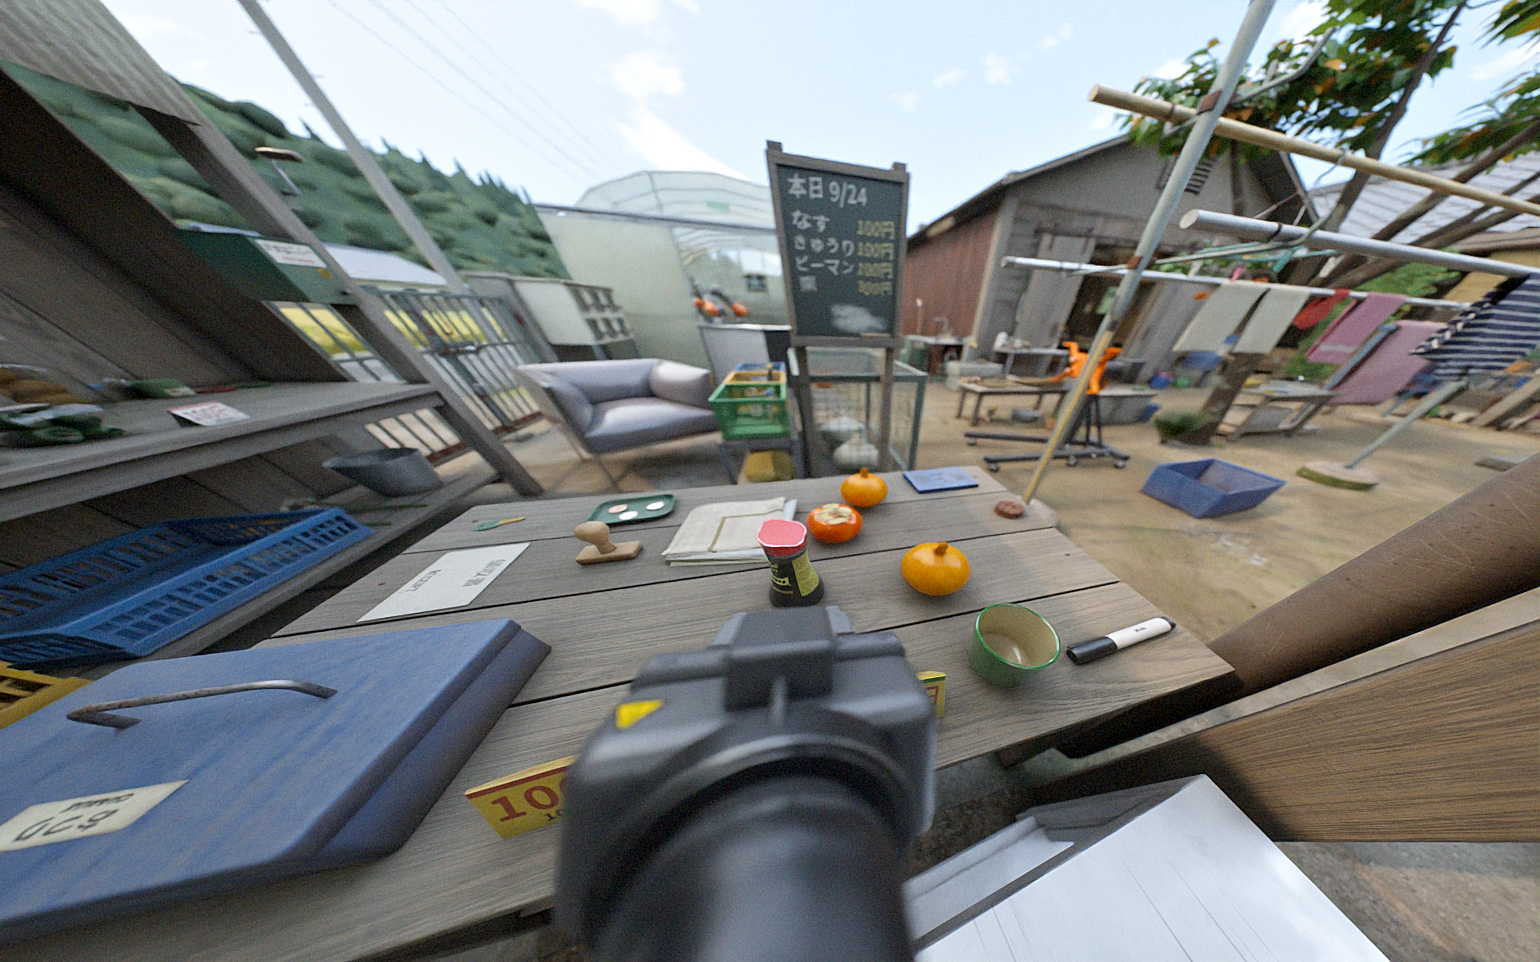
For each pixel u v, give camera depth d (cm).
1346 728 24.1
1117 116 204.8
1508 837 18.7
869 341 120.6
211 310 102.6
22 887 14.1
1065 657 32.1
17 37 60.0
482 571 38.9
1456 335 98.4
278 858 15.2
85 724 19.4
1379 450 286.0
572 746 24.0
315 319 138.9
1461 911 55.8
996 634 32.8
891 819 7.9
